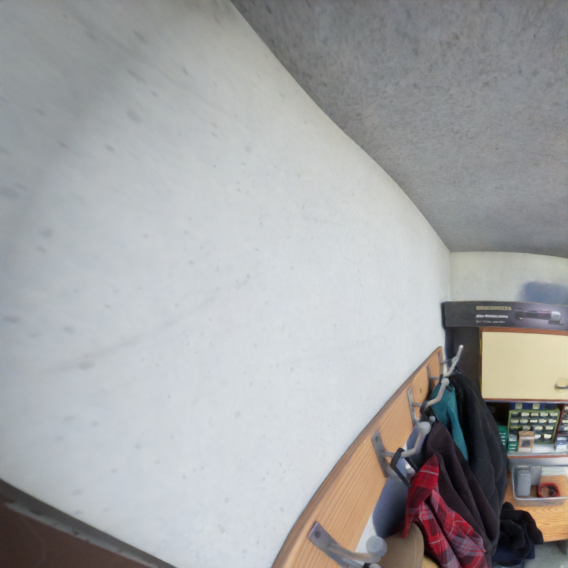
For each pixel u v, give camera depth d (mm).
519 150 141
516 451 997
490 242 697
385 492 313
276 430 117
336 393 201
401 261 341
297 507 127
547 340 708
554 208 338
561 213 357
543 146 119
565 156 130
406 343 414
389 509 322
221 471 57
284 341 122
